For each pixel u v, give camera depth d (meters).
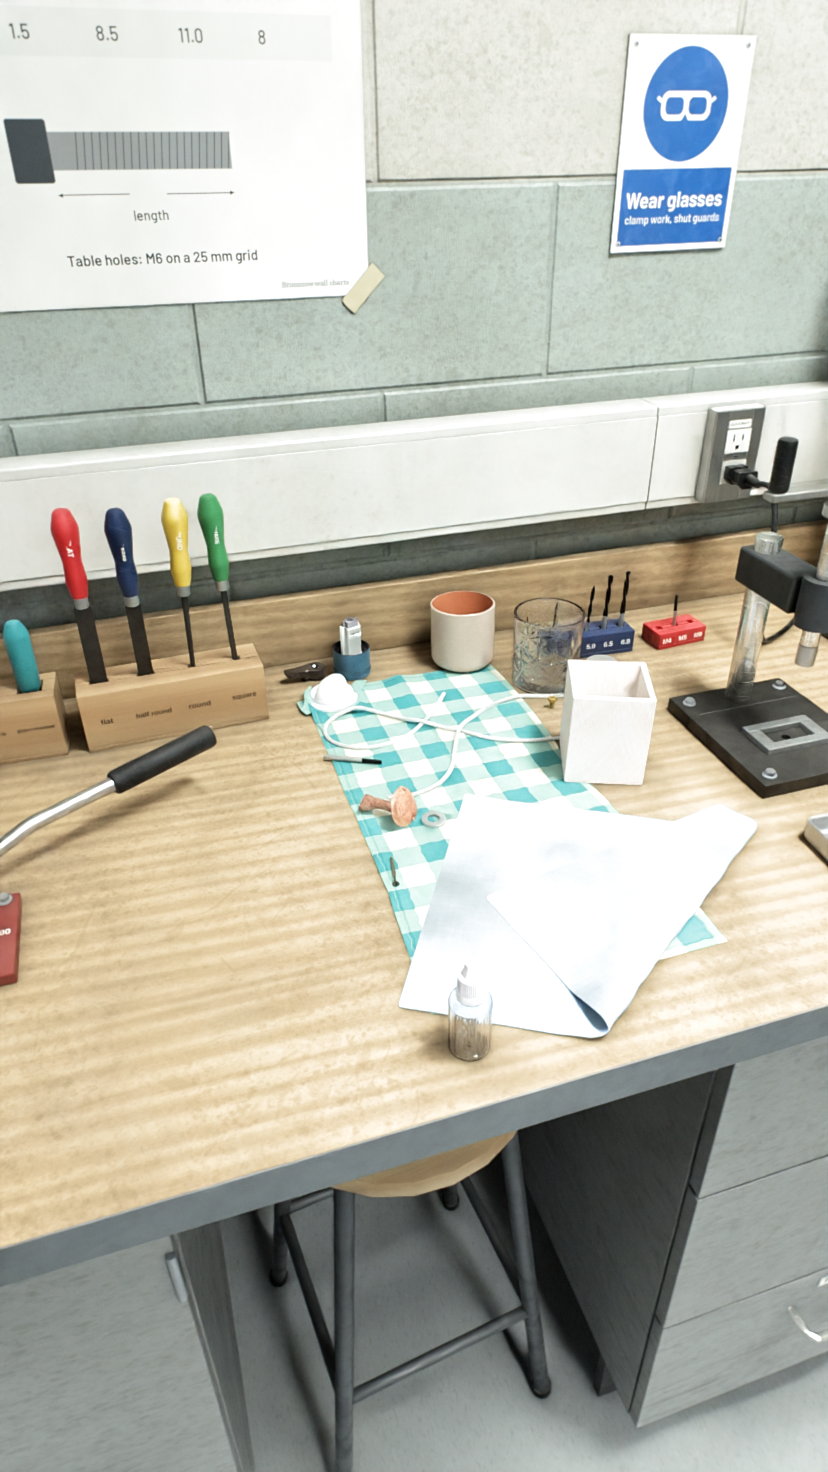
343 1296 0.995
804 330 1.184
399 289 1.009
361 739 1.027
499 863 0.845
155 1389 0.757
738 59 0.990
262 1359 1.317
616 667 0.961
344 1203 0.931
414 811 0.892
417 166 0.952
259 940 0.771
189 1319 0.719
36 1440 0.741
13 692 0.976
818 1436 1.231
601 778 0.947
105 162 0.869
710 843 0.855
